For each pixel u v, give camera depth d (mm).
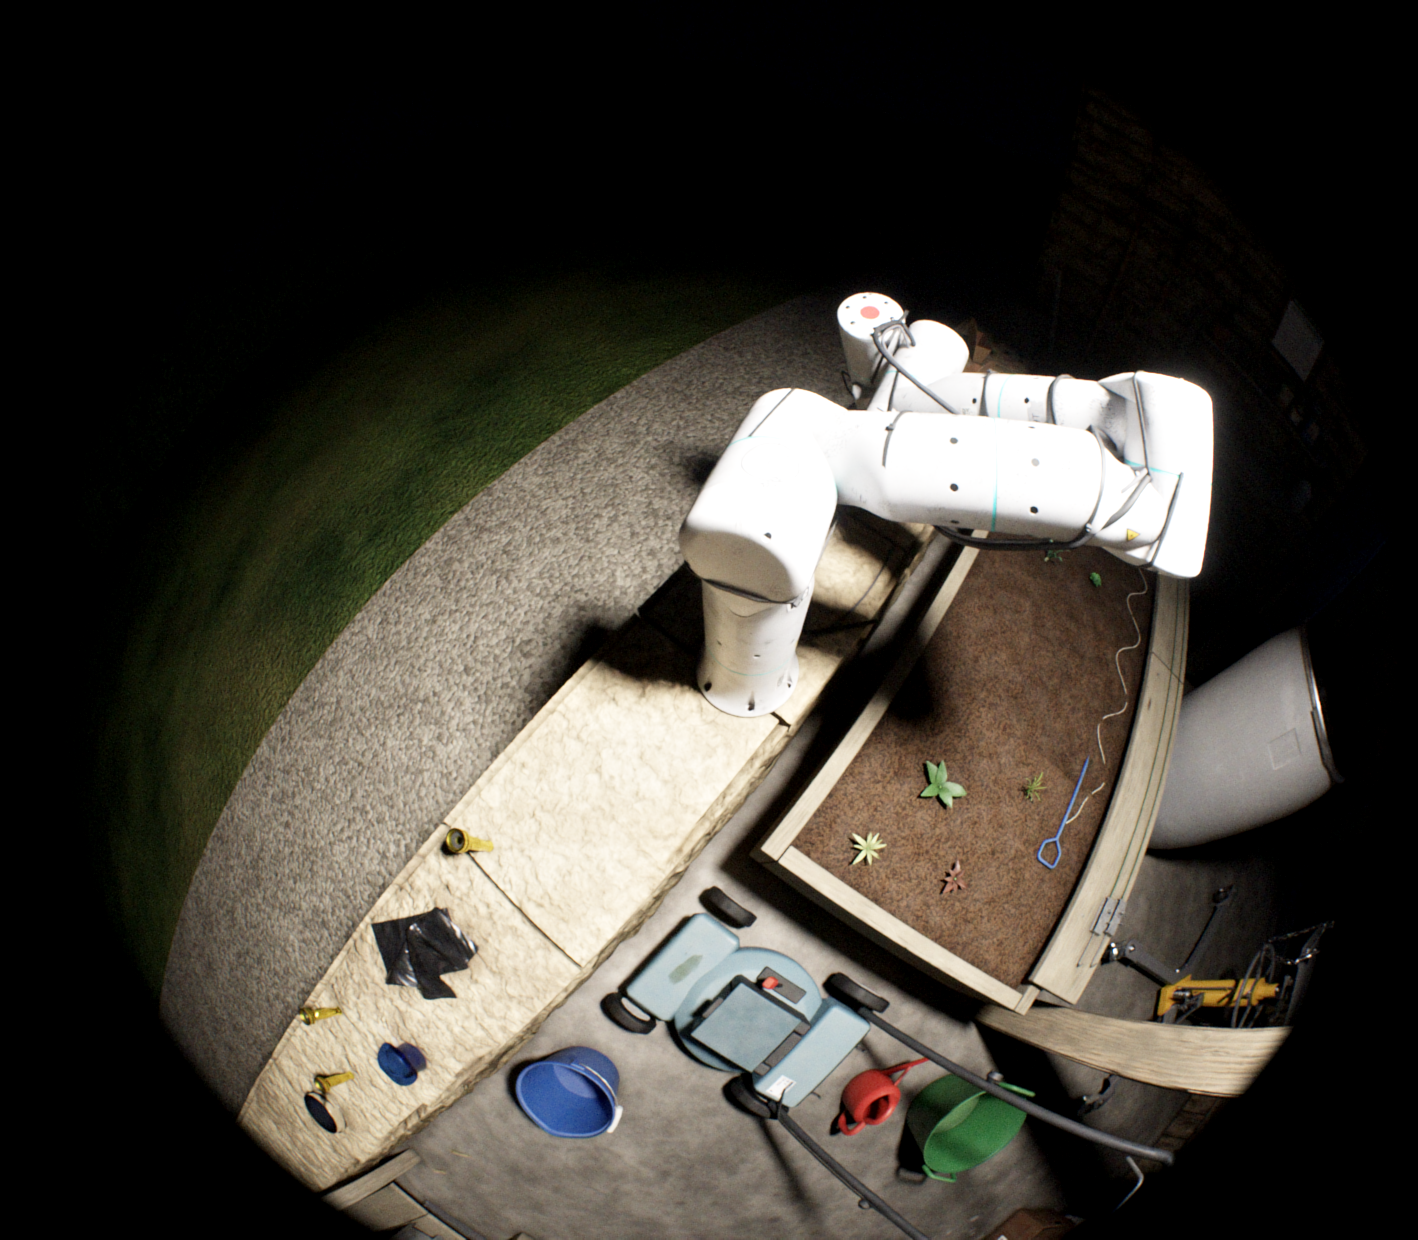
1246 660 691
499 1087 832
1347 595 853
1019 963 730
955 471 342
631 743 717
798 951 1077
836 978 960
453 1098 571
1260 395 857
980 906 798
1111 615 1107
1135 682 1015
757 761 713
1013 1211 445
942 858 851
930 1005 981
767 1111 738
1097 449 281
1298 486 839
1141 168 505
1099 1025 504
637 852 646
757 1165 746
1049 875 813
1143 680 998
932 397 433
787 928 1106
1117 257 1045
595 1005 995
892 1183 665
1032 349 1369
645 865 638
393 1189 351
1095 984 927
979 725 972
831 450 402
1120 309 1267
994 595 1119
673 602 820
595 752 710
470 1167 631
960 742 956
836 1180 697
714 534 379
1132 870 732
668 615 809
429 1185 523
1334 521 994
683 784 692
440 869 614
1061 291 1445
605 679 760
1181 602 1064
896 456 363
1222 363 967
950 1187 611
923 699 1000
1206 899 971
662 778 695
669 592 829
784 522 365
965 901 806
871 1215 589
